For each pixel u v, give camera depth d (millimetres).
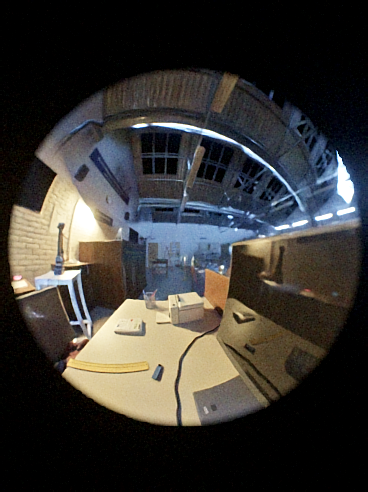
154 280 3232
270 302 82
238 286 162
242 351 85
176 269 5723
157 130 1595
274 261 92
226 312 178
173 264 7084
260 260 119
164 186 4116
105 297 1091
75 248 943
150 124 848
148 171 3231
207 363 141
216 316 409
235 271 181
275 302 74
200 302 406
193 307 390
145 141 1971
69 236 788
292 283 58
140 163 2811
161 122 766
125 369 81
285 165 1287
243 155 2542
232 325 143
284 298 63
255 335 81
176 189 4380
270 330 62
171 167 3253
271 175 3051
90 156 673
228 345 126
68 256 766
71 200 693
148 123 783
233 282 181
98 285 1083
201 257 9171
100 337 160
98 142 627
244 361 66
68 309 401
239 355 85
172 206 4999
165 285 2759
